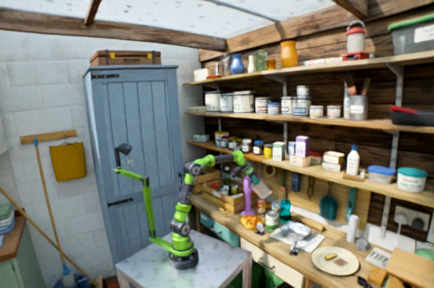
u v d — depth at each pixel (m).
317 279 1.066
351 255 1.139
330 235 1.379
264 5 1.330
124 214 1.782
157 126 1.840
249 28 1.786
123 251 1.802
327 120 1.185
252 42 1.826
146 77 1.729
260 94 1.896
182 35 1.870
